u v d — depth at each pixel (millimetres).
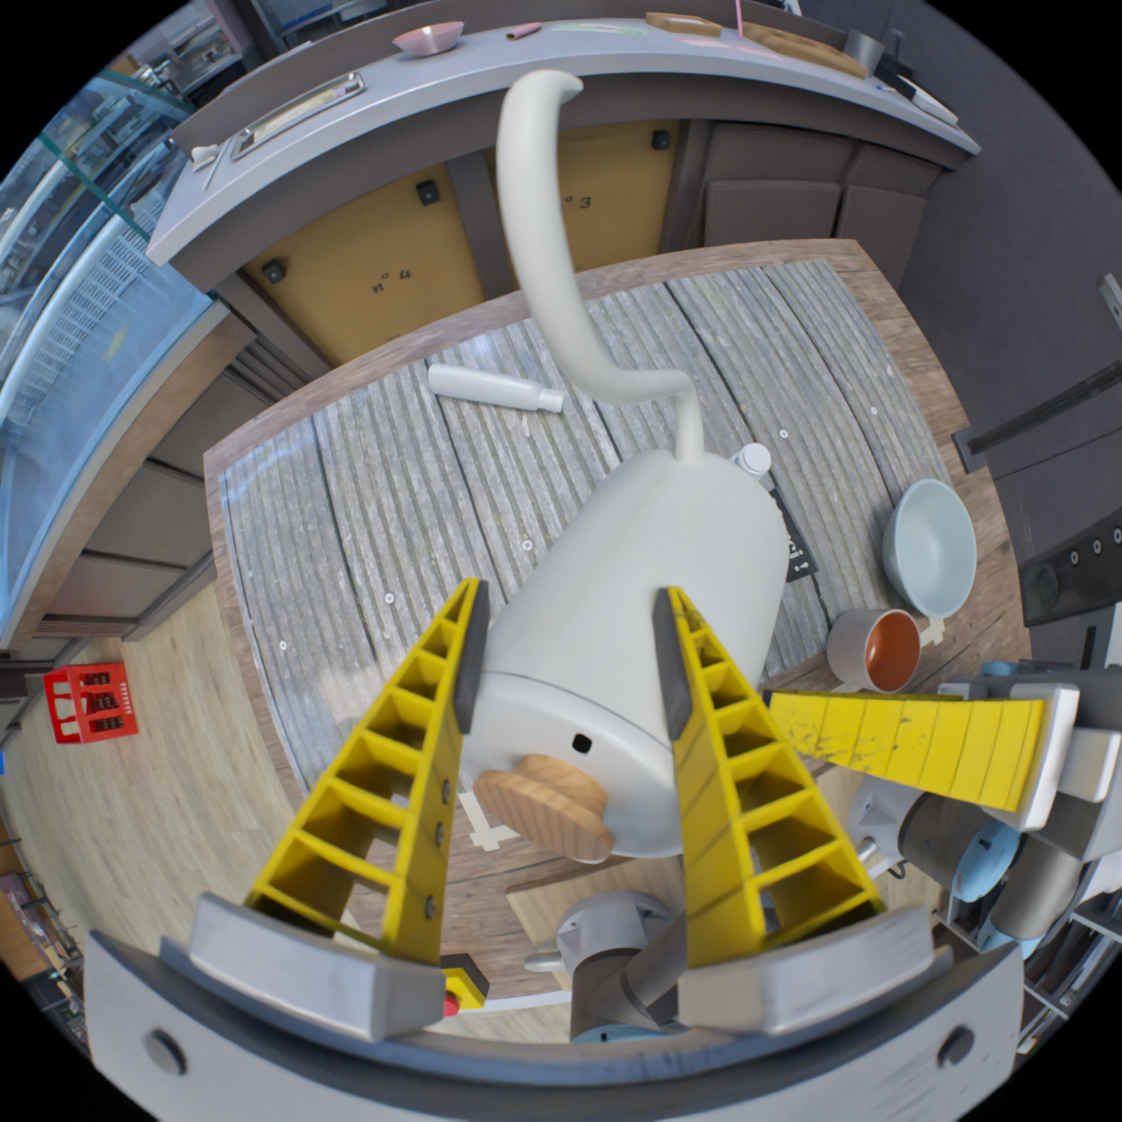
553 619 106
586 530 137
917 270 797
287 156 270
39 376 478
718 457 160
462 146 387
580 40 259
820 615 427
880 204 599
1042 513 703
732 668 77
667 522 129
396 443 465
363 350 822
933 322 859
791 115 371
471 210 548
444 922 415
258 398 768
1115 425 317
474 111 331
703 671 76
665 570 115
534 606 114
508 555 448
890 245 729
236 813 1132
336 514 461
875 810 356
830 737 88
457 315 478
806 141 448
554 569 126
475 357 469
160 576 990
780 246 471
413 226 563
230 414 741
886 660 395
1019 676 85
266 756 1146
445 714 68
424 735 74
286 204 354
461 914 415
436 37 225
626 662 95
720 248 473
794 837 56
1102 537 62
